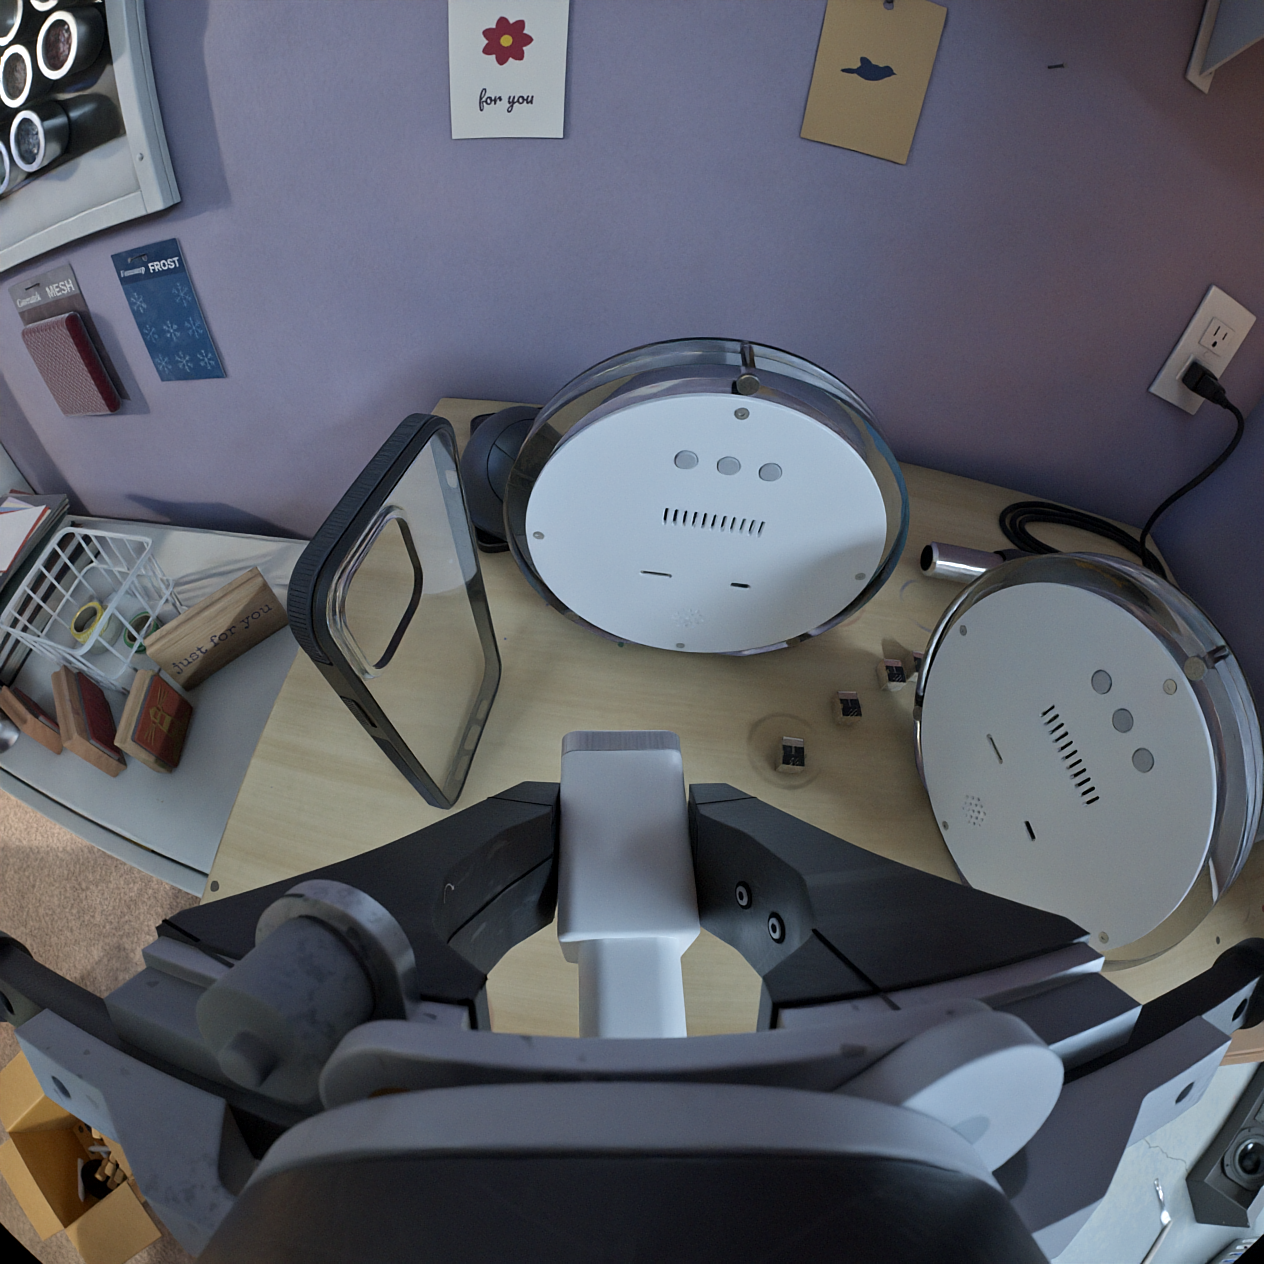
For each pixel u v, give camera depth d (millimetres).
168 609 451
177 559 493
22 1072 383
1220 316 251
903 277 317
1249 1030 188
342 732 256
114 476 540
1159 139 178
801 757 260
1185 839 115
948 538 387
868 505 204
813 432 181
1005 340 336
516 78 236
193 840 332
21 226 241
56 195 231
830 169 268
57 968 671
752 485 203
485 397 441
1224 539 348
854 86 221
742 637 285
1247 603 318
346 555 118
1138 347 305
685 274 342
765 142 261
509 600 315
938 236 288
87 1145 439
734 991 202
